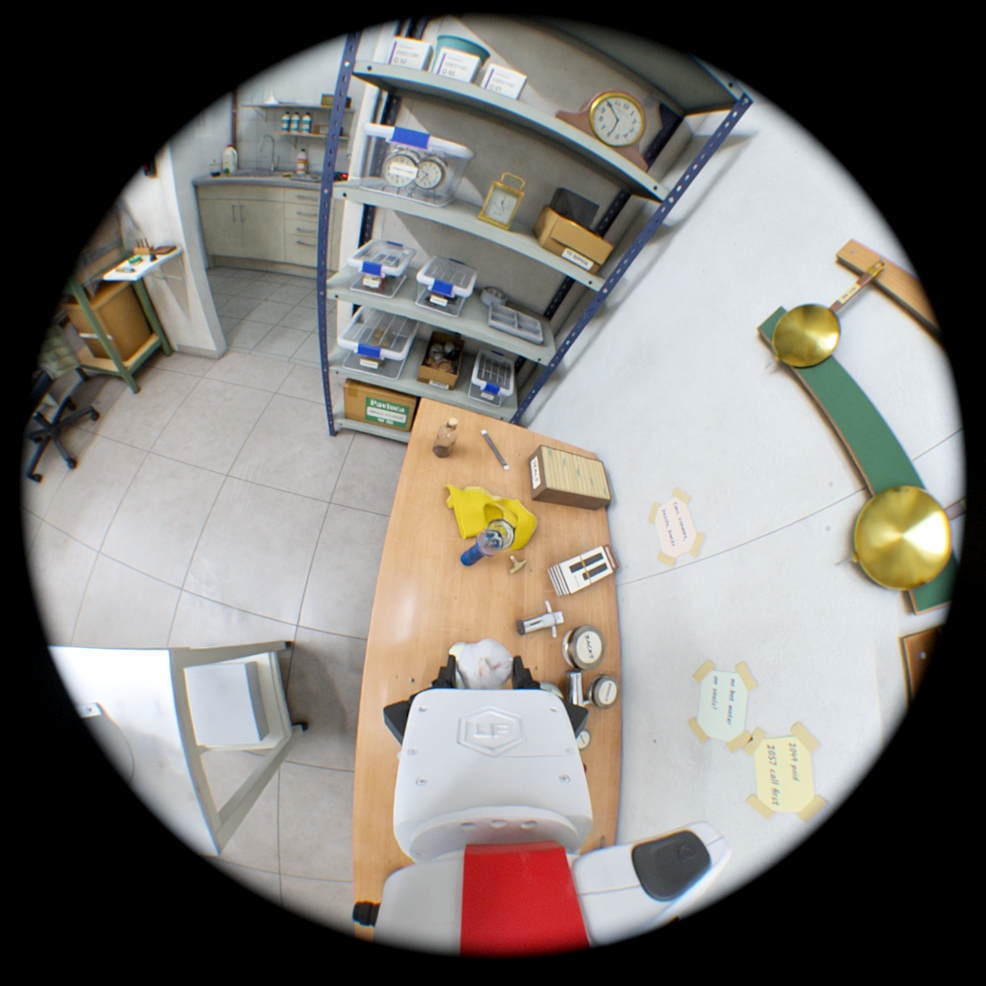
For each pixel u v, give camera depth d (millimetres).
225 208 1186
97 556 584
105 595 551
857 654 145
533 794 81
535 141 559
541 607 505
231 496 1053
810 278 240
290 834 482
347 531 1234
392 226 836
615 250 865
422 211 553
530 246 638
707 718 297
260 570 985
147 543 758
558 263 675
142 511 792
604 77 329
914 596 96
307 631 962
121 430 838
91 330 566
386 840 216
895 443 140
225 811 200
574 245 647
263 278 1786
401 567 446
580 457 657
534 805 75
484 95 296
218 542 942
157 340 984
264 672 674
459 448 607
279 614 942
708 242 451
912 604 98
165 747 174
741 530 359
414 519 494
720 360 438
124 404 885
